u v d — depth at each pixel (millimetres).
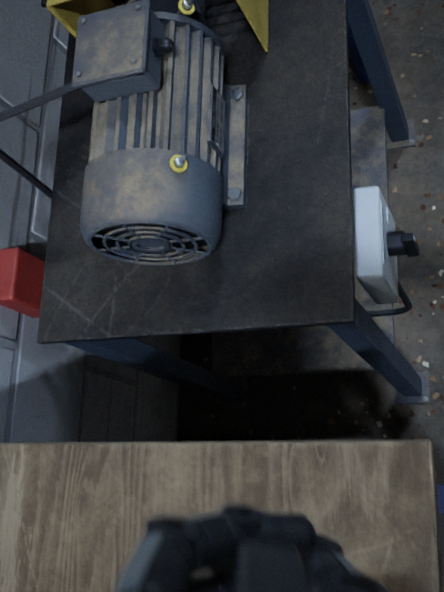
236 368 1553
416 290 1627
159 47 864
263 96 1039
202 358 1782
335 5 1035
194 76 918
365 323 1017
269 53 1056
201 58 926
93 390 1424
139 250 939
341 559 259
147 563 207
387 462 678
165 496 753
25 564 793
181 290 1001
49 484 810
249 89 1051
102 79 854
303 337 1515
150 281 1024
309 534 263
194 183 868
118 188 850
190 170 869
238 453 736
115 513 769
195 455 753
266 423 1673
